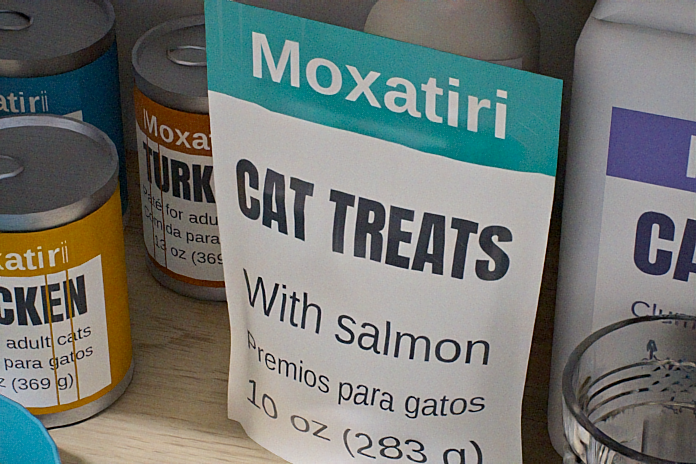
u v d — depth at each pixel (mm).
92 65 888
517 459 785
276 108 740
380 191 732
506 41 815
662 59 693
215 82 751
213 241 889
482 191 717
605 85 704
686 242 727
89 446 829
